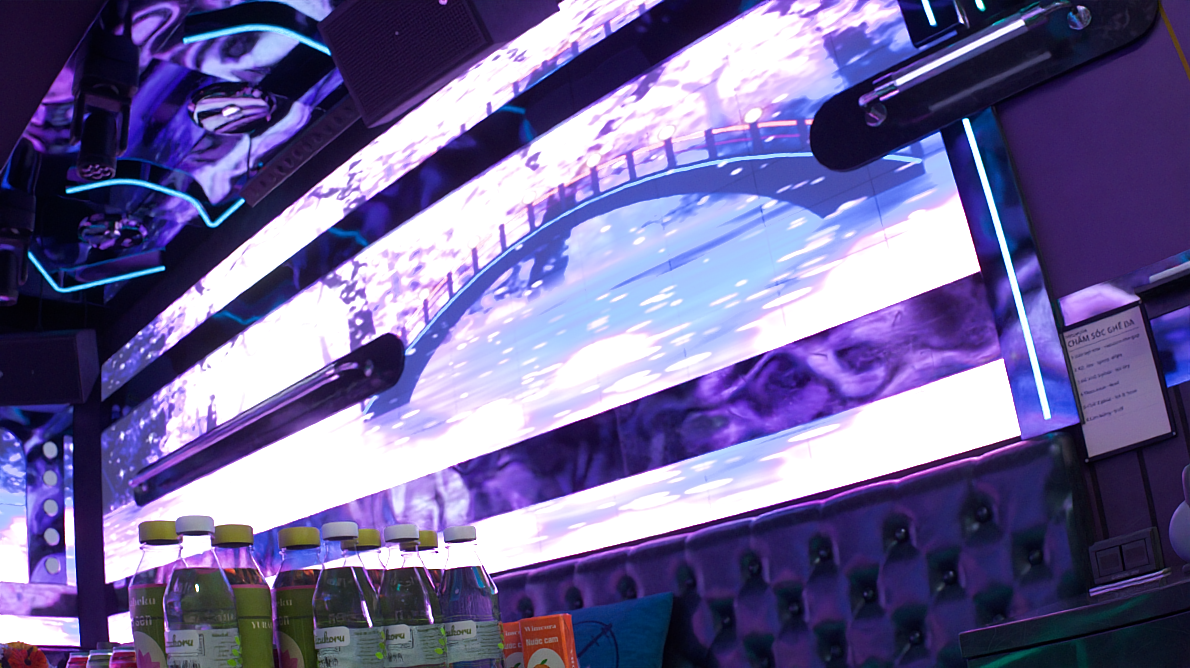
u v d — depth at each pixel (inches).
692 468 102.79
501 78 134.17
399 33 108.88
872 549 80.55
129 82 133.84
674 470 104.37
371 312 147.53
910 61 90.26
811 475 92.98
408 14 107.40
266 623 33.23
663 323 108.29
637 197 113.57
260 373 169.62
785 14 102.47
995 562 72.53
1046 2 80.90
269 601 33.81
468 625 36.59
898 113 90.56
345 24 112.23
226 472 174.34
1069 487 70.68
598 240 116.87
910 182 89.91
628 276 112.80
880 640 77.87
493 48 106.41
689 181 108.57
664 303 108.59
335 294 155.47
